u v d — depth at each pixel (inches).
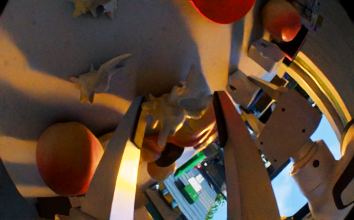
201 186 143.55
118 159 2.00
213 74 8.21
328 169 2.57
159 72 5.51
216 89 10.27
